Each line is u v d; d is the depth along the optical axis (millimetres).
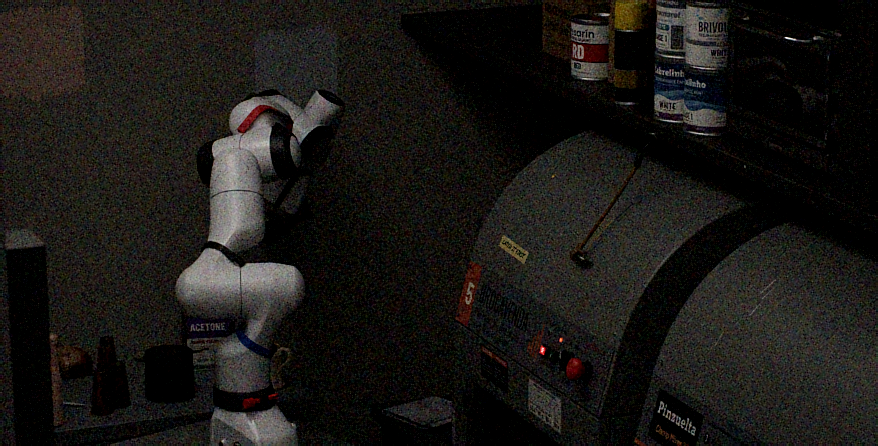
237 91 5800
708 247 4548
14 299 3141
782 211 4591
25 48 5588
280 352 5572
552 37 5379
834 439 3876
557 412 4708
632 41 4855
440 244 6084
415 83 5966
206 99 5776
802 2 4458
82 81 5655
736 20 4414
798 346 4065
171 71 5729
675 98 4707
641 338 4537
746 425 4095
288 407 5515
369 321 6057
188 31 5724
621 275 4598
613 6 5049
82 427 5345
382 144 5968
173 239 5821
